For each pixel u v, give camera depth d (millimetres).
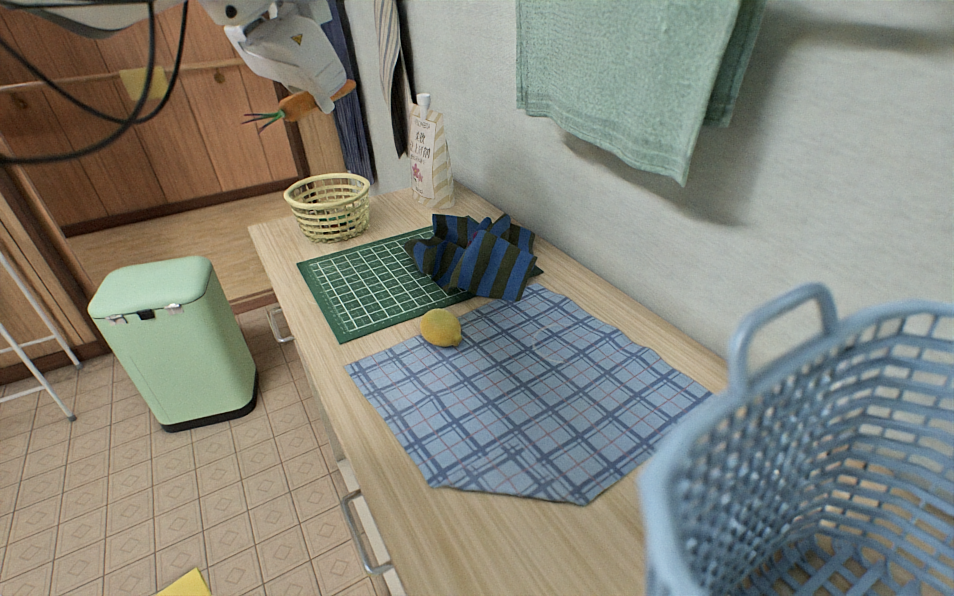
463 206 1084
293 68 599
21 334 1849
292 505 1440
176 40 2706
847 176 465
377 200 1126
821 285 298
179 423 1660
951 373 351
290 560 1309
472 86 1004
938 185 408
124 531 1392
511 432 573
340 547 1333
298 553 1323
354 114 1642
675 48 473
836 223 487
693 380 629
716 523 335
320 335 733
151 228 2974
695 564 345
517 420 588
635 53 518
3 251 1696
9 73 2450
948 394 358
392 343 712
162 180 3008
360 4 1387
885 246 456
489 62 922
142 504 1459
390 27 1129
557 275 844
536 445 557
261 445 1621
